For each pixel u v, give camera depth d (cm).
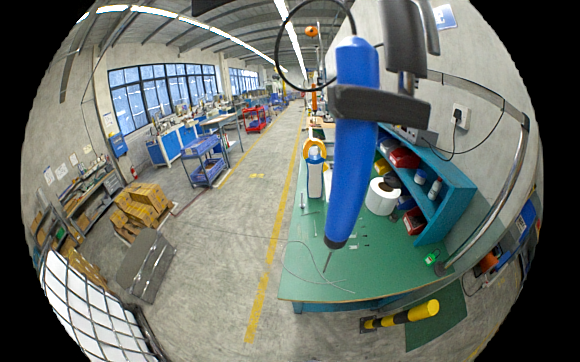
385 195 52.3
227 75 816.0
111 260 102.9
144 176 330.6
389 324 41.5
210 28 213.0
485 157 15.9
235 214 186.6
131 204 168.9
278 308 91.7
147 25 127.3
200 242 150.6
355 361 41.7
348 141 10.3
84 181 149.0
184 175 292.9
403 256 38.7
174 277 109.4
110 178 209.4
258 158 314.3
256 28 432.7
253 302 96.7
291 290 37.8
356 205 13.5
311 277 40.8
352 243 48.9
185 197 225.2
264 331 74.6
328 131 153.7
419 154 41.0
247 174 265.0
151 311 69.6
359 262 42.0
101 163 195.5
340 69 7.8
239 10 241.8
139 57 221.3
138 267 80.6
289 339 68.0
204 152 212.2
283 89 1007.3
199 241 151.8
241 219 178.9
